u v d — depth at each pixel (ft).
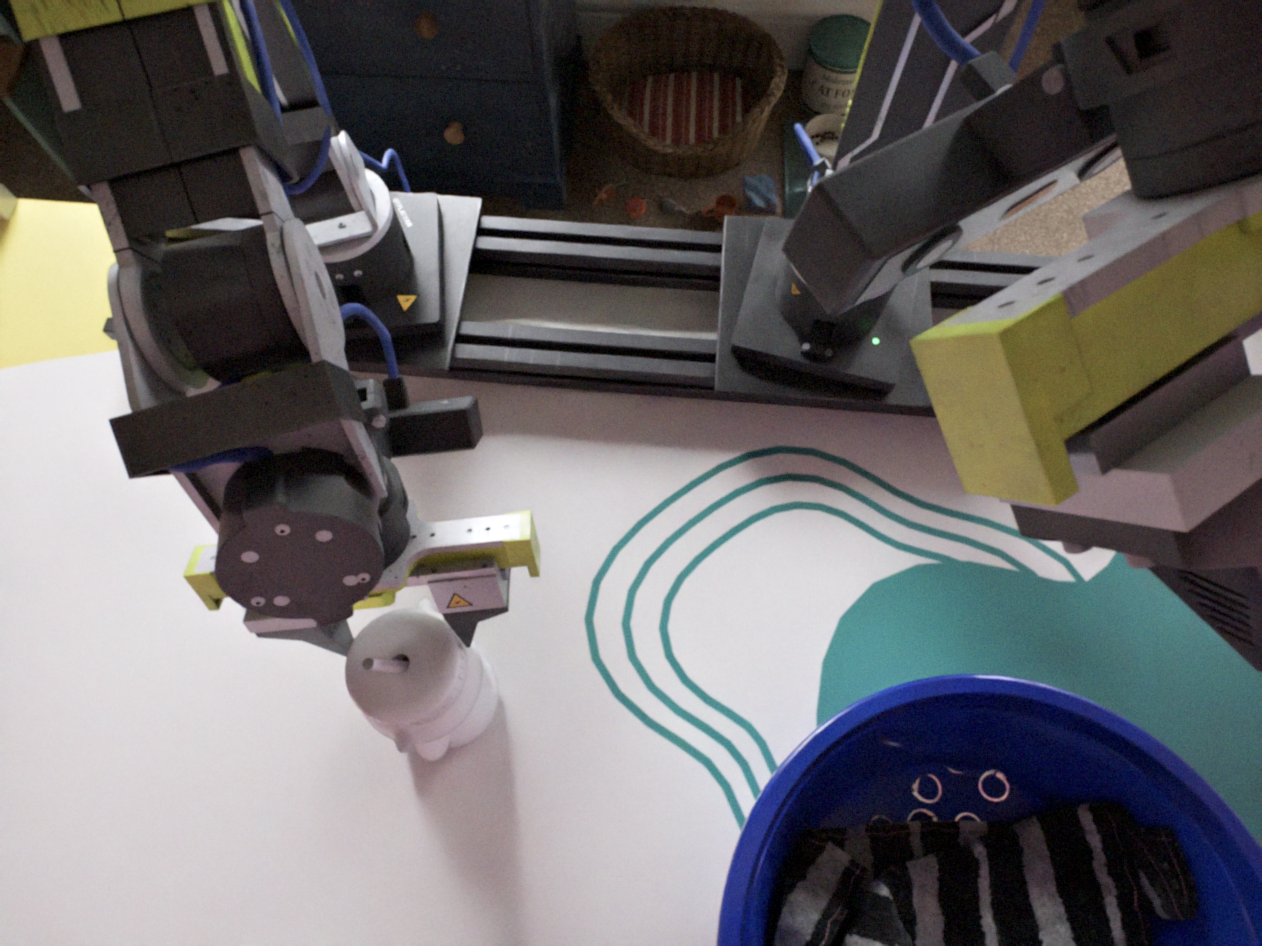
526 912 1.875
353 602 1.102
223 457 0.977
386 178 5.507
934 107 1.485
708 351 2.296
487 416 2.369
